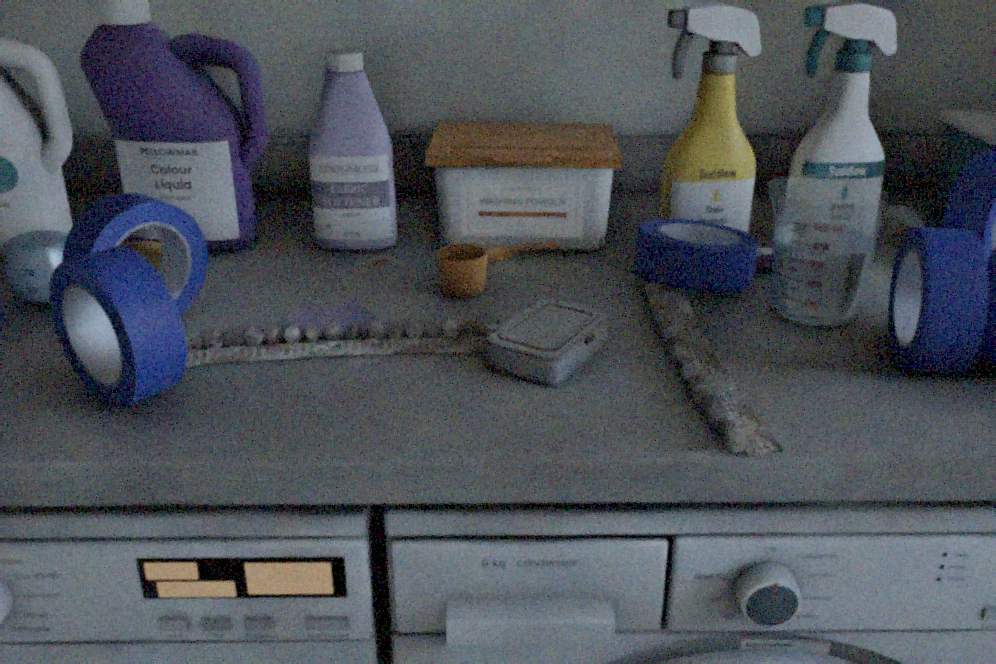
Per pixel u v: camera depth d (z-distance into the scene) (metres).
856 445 0.705
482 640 0.754
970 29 1.181
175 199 1.023
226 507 0.742
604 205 1.034
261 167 1.228
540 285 0.973
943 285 0.739
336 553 0.749
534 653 0.803
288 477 0.690
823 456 0.692
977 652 0.808
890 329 0.844
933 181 1.246
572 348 0.787
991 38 1.186
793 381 0.793
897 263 0.835
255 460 0.687
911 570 0.763
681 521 0.743
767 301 0.938
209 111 0.992
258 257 1.042
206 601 0.768
